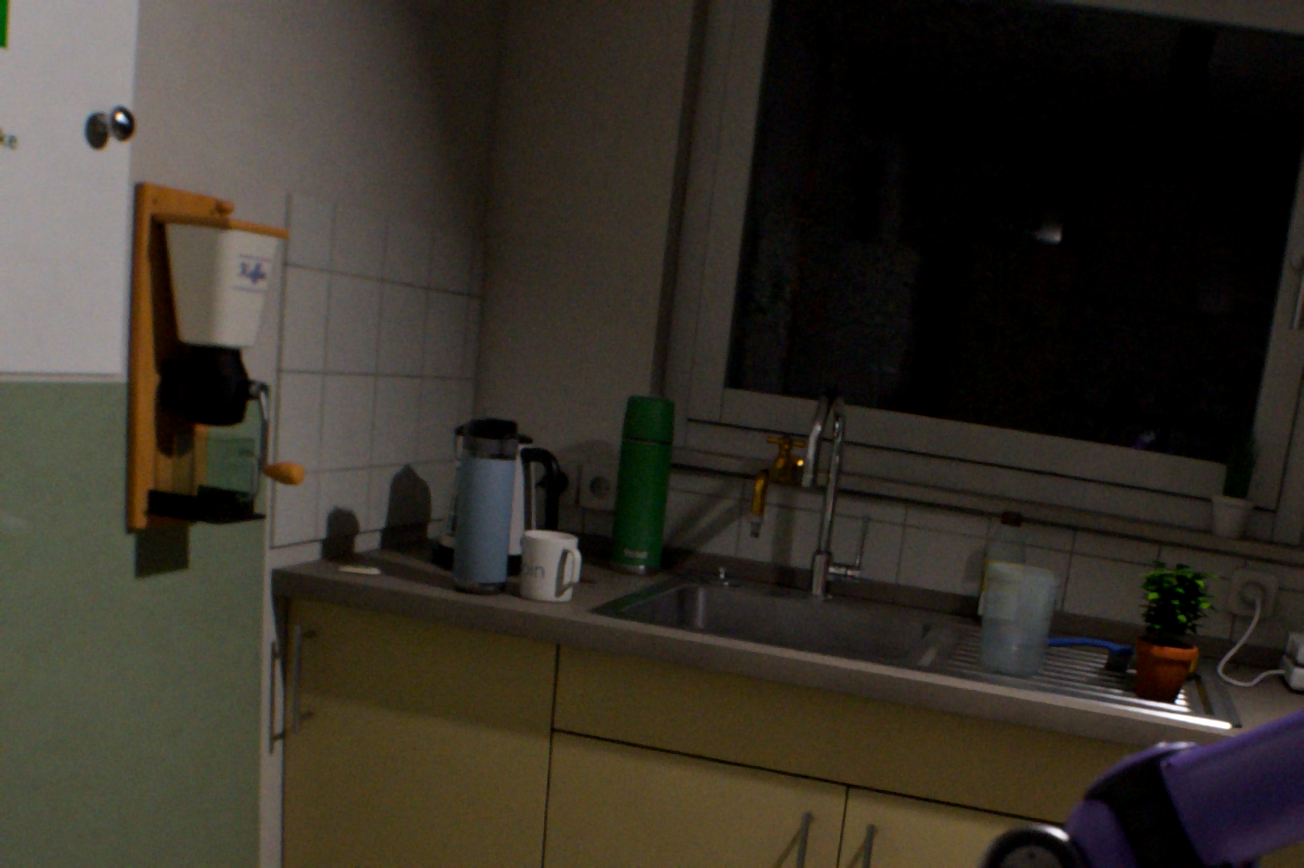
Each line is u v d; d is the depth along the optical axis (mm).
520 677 1908
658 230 2282
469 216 2262
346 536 2079
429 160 2091
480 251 2311
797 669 1794
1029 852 433
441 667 1925
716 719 1873
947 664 1916
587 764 1923
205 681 1781
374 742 1974
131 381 1515
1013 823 1837
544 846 1977
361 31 1826
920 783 1845
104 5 1157
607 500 2384
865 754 1849
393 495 2184
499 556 1905
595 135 2259
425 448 2261
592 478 2378
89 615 1528
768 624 2254
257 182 1677
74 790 1553
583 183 2283
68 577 1480
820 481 2312
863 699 1830
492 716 1930
